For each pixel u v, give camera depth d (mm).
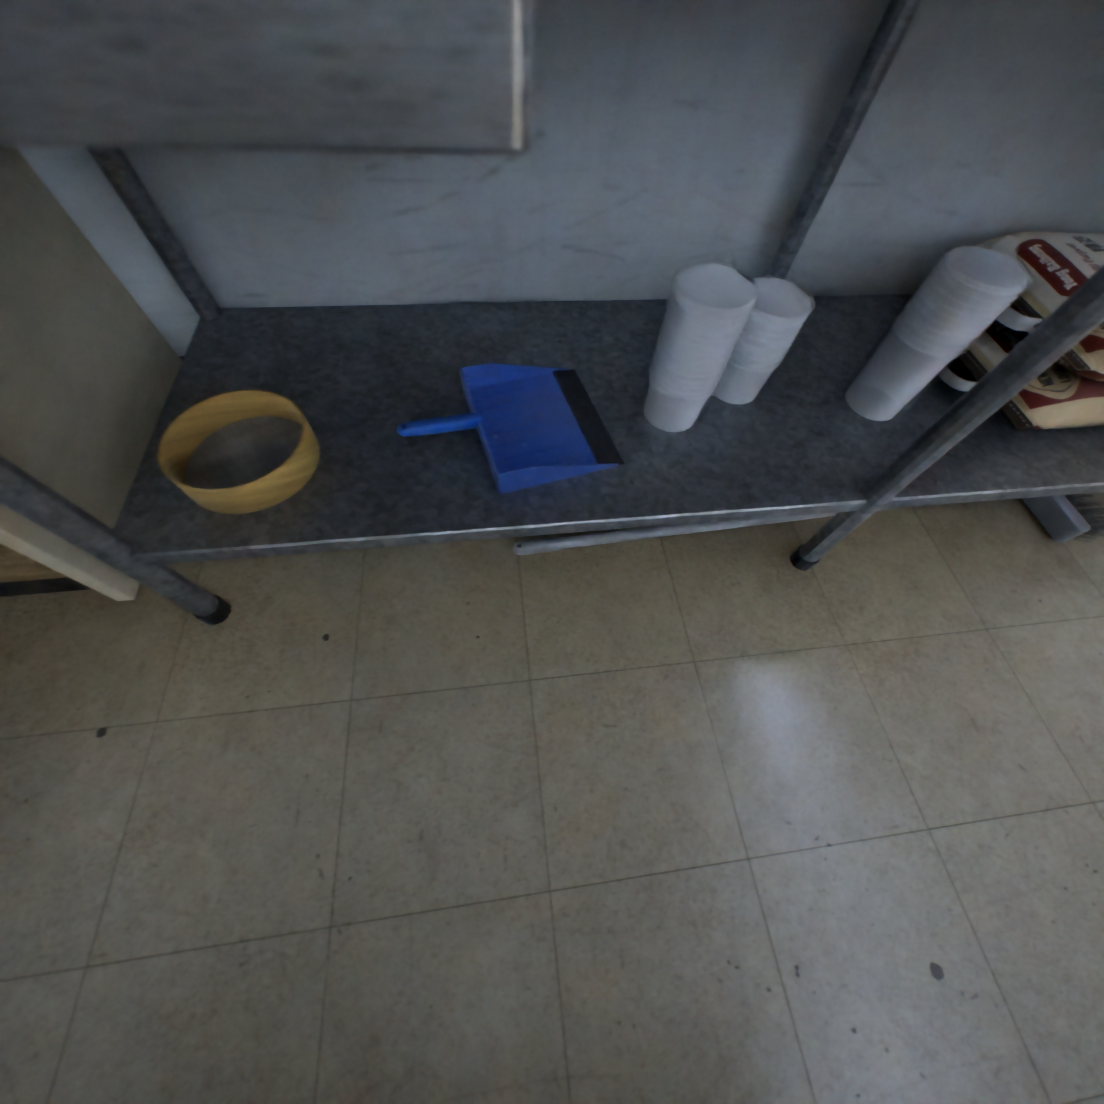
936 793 742
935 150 833
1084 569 976
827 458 781
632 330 924
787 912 653
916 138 813
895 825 716
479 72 234
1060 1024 610
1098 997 626
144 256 825
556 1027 581
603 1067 566
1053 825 728
